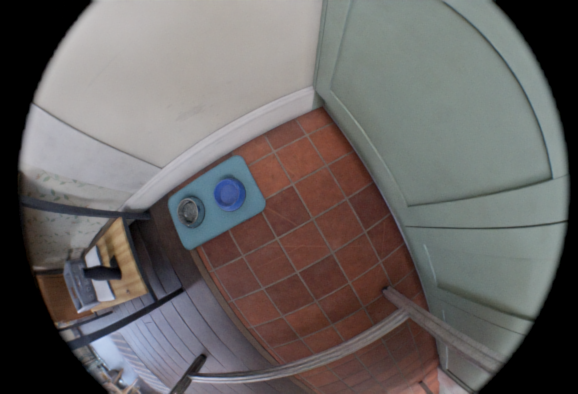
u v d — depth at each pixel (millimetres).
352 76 364
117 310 526
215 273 613
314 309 585
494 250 147
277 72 433
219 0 149
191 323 561
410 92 240
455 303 281
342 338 554
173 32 163
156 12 98
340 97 476
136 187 486
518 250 81
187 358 504
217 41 244
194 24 175
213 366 504
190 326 556
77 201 249
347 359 523
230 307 584
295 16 258
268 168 682
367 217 647
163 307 568
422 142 282
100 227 464
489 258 164
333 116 701
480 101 113
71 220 249
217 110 456
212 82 348
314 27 309
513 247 95
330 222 646
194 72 287
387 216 647
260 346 546
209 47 248
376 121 392
